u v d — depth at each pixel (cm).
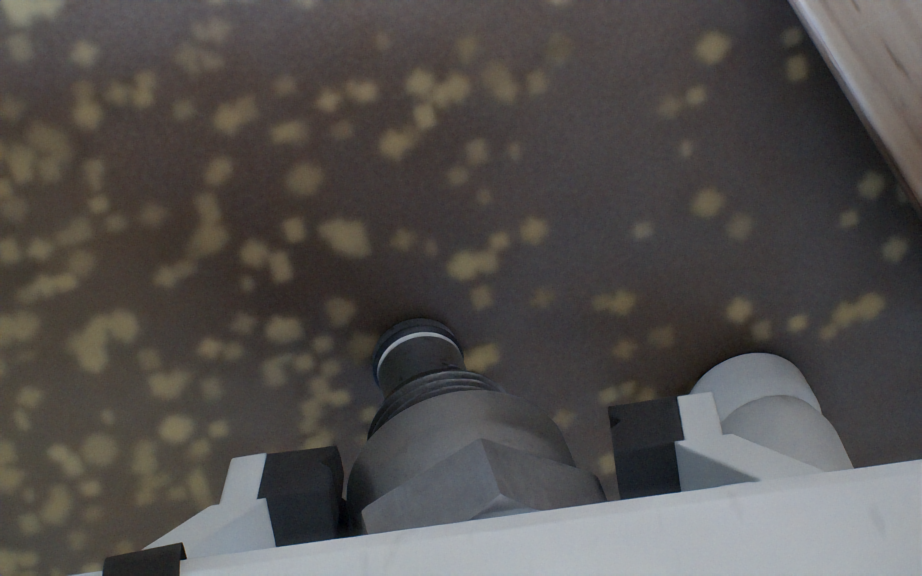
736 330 34.4
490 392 29.8
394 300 32.7
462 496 27.9
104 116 30.0
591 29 30.9
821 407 35.7
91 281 31.3
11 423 32.4
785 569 23.2
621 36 31.1
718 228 33.3
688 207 32.9
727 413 33.9
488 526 25.2
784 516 24.3
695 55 31.5
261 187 31.1
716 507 24.7
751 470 27.2
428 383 30.8
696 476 28.3
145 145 30.3
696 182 32.7
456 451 28.6
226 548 28.2
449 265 32.6
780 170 32.9
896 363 35.5
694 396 29.8
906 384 35.8
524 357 33.8
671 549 24.0
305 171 31.1
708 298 34.0
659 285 33.6
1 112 29.6
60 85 29.6
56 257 31.0
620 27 31.0
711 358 34.6
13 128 29.8
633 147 32.1
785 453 32.7
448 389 30.7
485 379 31.2
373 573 24.5
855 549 23.4
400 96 30.8
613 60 31.3
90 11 29.1
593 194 32.4
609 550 24.2
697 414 29.3
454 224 32.2
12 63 29.2
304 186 31.2
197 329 32.2
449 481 28.2
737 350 34.7
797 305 34.4
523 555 24.4
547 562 24.2
